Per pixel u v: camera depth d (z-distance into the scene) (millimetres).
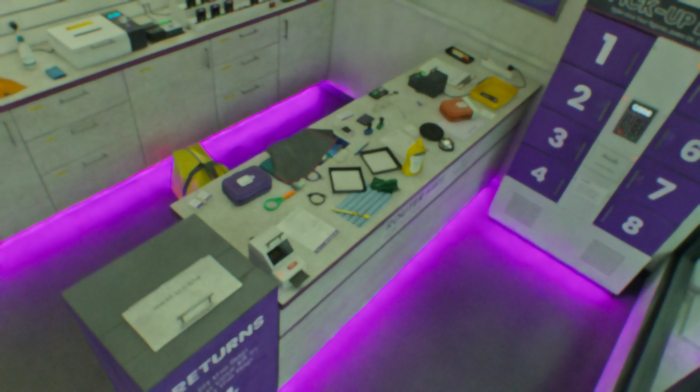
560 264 3157
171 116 3077
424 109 2599
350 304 2388
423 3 3228
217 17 2990
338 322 2396
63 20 2657
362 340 2590
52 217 2876
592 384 2569
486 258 3115
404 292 2846
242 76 3382
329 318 2242
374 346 2574
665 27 2064
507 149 3350
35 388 2204
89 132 2676
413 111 2572
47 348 2343
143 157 3079
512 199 3064
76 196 2838
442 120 2545
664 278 2776
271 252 1754
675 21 2029
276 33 3413
